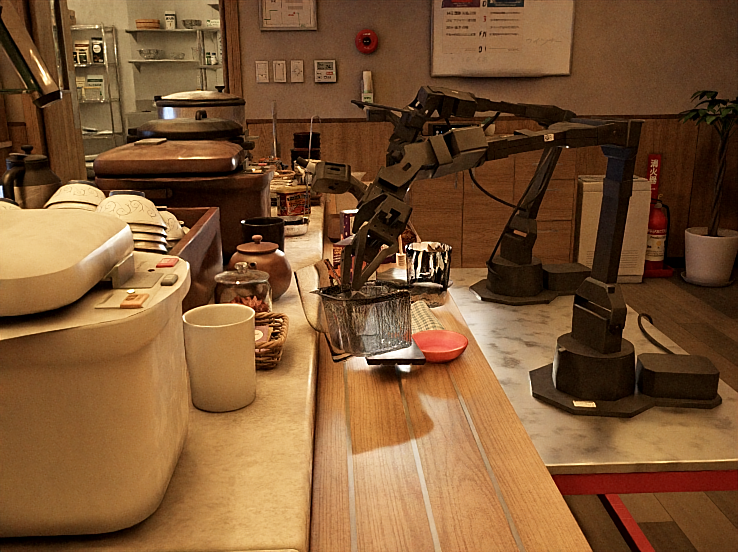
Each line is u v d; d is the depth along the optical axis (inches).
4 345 21.10
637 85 166.05
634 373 45.70
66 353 21.27
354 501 29.80
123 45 337.14
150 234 40.44
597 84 165.52
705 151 171.03
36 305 21.14
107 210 39.92
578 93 165.85
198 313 34.88
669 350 53.34
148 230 40.19
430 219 156.78
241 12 157.43
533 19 160.48
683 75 165.97
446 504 29.60
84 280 22.80
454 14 159.32
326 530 27.97
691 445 40.25
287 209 78.80
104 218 27.28
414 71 162.66
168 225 45.77
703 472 38.93
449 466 32.48
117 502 23.45
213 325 35.48
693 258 163.58
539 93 165.40
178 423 27.80
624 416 43.54
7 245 21.88
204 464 29.05
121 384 22.60
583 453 39.50
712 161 171.77
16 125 161.29
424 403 38.76
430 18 159.77
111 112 328.08
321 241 69.39
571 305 64.92
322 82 162.28
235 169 62.19
